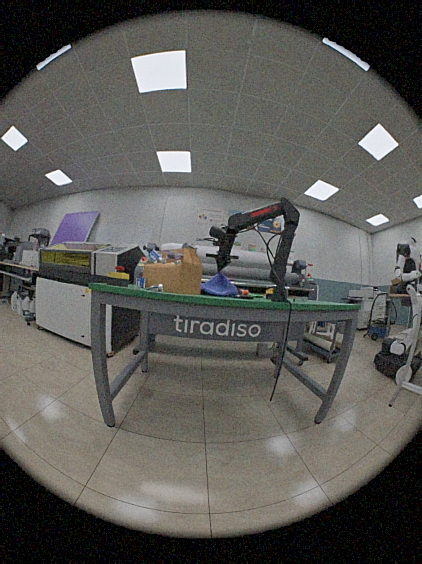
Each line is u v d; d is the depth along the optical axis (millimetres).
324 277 3287
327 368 1254
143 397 852
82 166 2319
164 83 911
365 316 2541
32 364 667
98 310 547
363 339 1951
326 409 534
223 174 2809
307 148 1654
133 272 1786
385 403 358
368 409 423
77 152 1870
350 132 968
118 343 1459
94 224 3239
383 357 825
